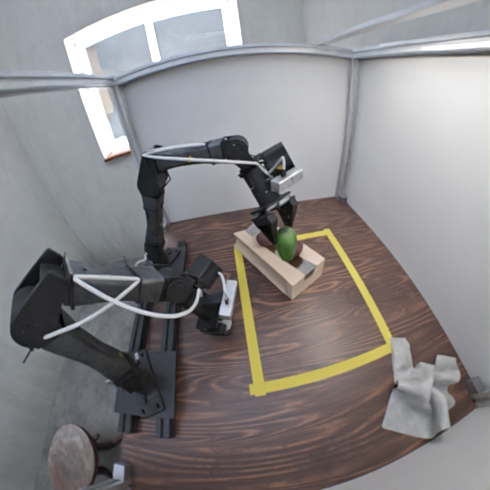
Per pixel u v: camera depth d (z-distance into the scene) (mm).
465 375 276
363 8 368
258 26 783
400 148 514
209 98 655
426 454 172
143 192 471
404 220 579
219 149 399
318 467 249
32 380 744
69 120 961
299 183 972
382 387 353
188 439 332
